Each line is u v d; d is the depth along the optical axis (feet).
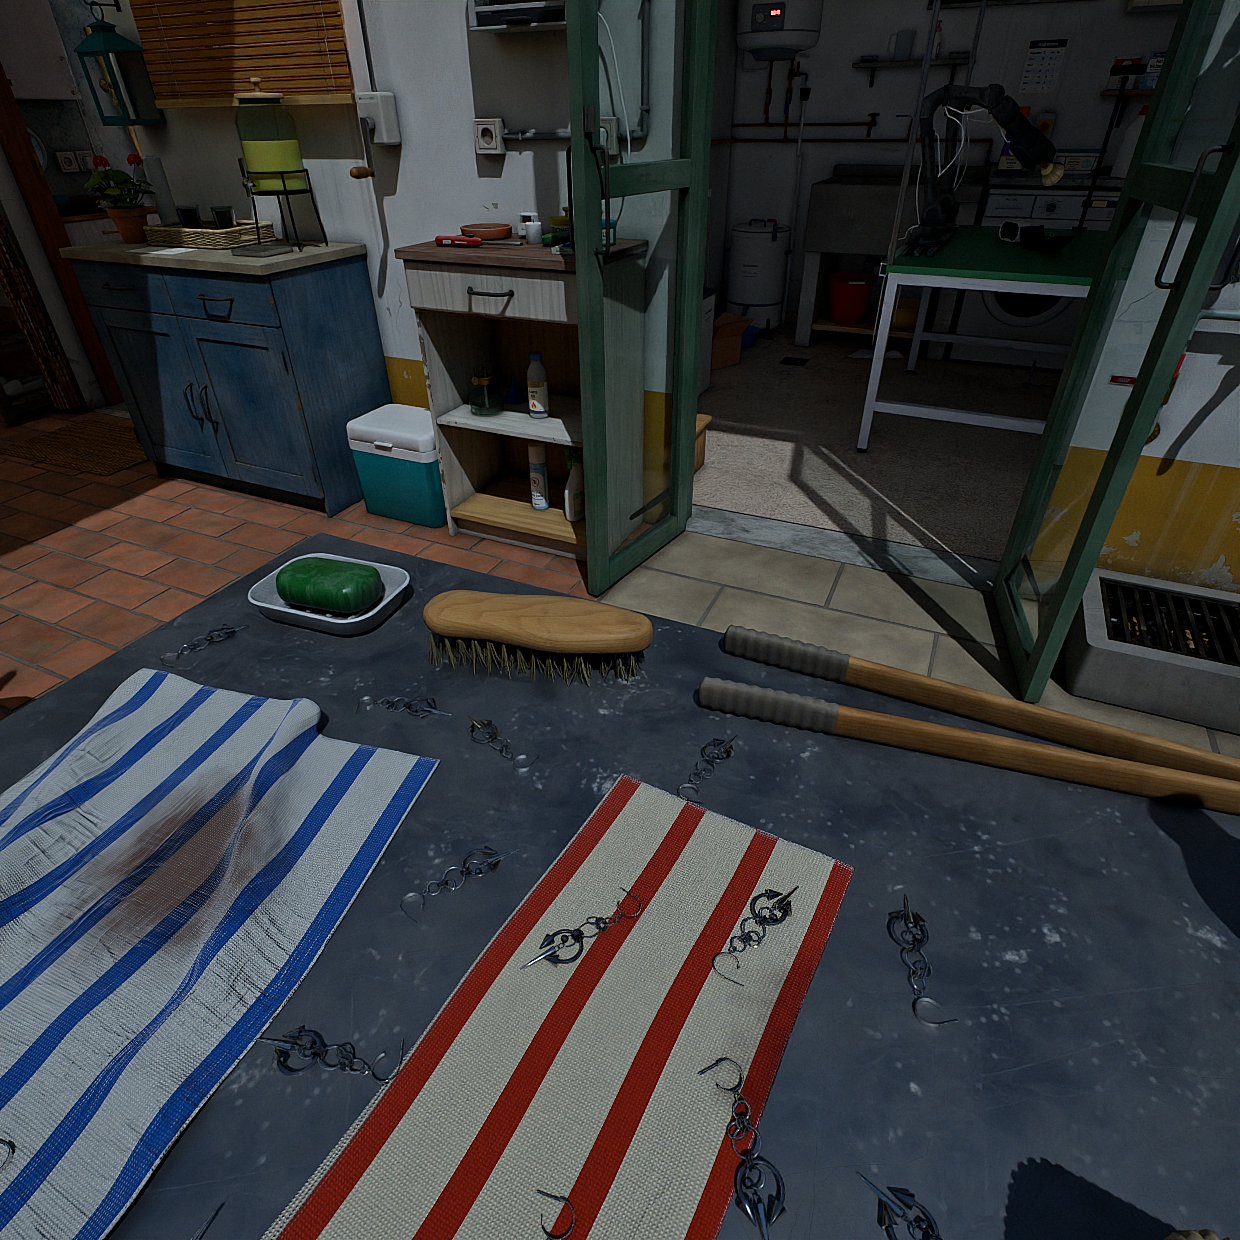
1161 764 1.530
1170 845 1.392
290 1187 0.962
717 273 16.042
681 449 7.495
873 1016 1.135
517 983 1.178
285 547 7.992
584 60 4.760
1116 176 11.532
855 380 12.734
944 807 1.475
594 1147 0.990
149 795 1.522
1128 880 1.330
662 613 6.855
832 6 13.218
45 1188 0.960
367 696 1.766
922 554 7.699
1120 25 11.818
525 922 1.266
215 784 1.545
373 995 1.172
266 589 2.089
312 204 8.116
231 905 1.241
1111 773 1.476
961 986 1.173
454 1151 0.988
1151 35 11.729
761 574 7.409
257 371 7.800
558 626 1.743
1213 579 6.226
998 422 9.046
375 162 7.537
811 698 1.629
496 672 1.851
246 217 8.591
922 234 9.500
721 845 1.395
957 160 13.586
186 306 7.722
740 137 14.880
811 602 6.976
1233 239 5.091
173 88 7.858
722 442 10.399
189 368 8.200
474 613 1.799
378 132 7.096
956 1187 0.954
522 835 1.430
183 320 7.849
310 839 1.423
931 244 9.417
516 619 1.771
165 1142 0.988
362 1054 1.098
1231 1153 0.981
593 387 5.944
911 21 12.868
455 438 7.783
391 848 1.408
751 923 1.262
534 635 1.737
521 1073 1.068
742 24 12.816
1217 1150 0.984
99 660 6.355
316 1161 0.986
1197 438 5.765
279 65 7.203
